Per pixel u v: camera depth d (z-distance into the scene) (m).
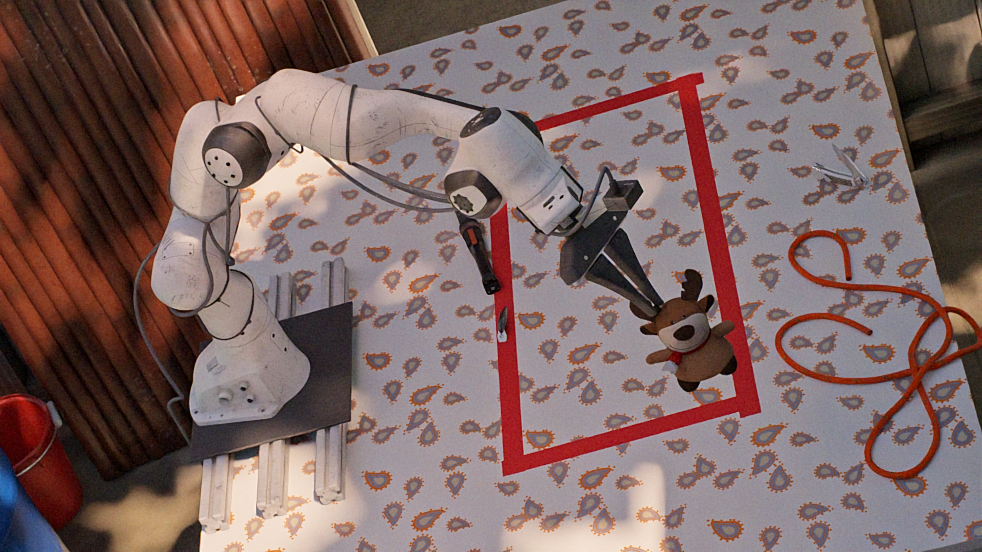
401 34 6.181
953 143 5.134
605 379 3.649
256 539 3.649
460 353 3.808
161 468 5.226
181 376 5.114
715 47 4.182
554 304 3.819
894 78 5.012
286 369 3.780
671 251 3.818
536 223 3.088
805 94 3.999
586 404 3.623
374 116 3.233
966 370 4.629
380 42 6.187
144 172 4.754
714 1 4.285
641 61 4.225
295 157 4.368
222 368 3.761
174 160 3.467
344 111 3.224
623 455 3.516
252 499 3.719
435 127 3.282
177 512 5.102
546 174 3.105
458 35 4.483
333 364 3.824
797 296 3.641
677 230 3.851
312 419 3.742
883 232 3.682
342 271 4.012
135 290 3.768
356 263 4.073
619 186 3.065
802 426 3.436
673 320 3.183
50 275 4.845
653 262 3.813
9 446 5.259
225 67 4.654
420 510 3.575
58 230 4.782
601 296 3.795
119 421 5.142
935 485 3.269
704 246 3.800
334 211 4.205
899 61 4.981
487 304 3.875
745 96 4.050
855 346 3.520
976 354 4.652
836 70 4.018
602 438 3.556
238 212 3.617
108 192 4.759
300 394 3.796
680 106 4.091
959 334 4.707
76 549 5.124
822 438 3.406
